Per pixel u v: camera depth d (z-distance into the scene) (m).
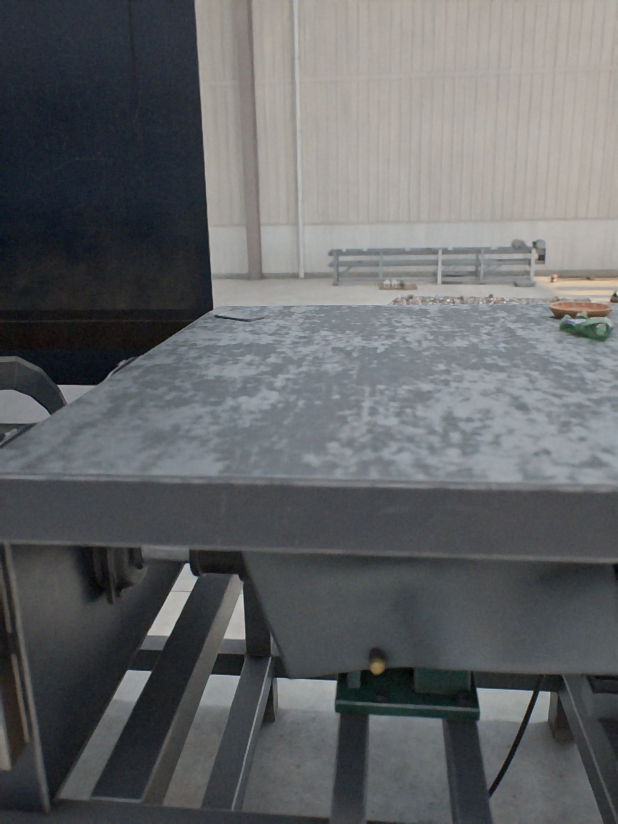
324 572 1.171
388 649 1.151
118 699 2.675
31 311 2.221
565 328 1.730
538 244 14.138
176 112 2.008
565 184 15.311
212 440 0.983
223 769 1.971
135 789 1.160
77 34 1.976
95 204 2.105
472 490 0.825
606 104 14.789
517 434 0.980
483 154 15.313
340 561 1.166
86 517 0.890
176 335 1.749
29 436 1.017
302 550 0.871
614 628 1.018
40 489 0.885
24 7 1.971
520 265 15.872
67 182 2.096
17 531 0.906
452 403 1.132
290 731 2.495
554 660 1.017
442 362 1.408
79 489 0.879
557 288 13.740
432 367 1.370
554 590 1.064
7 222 2.149
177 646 1.529
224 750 2.039
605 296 12.568
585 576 1.064
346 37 14.946
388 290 13.987
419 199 15.712
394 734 2.471
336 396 1.186
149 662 2.523
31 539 0.907
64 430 1.040
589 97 14.785
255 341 1.655
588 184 15.263
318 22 14.920
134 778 1.182
